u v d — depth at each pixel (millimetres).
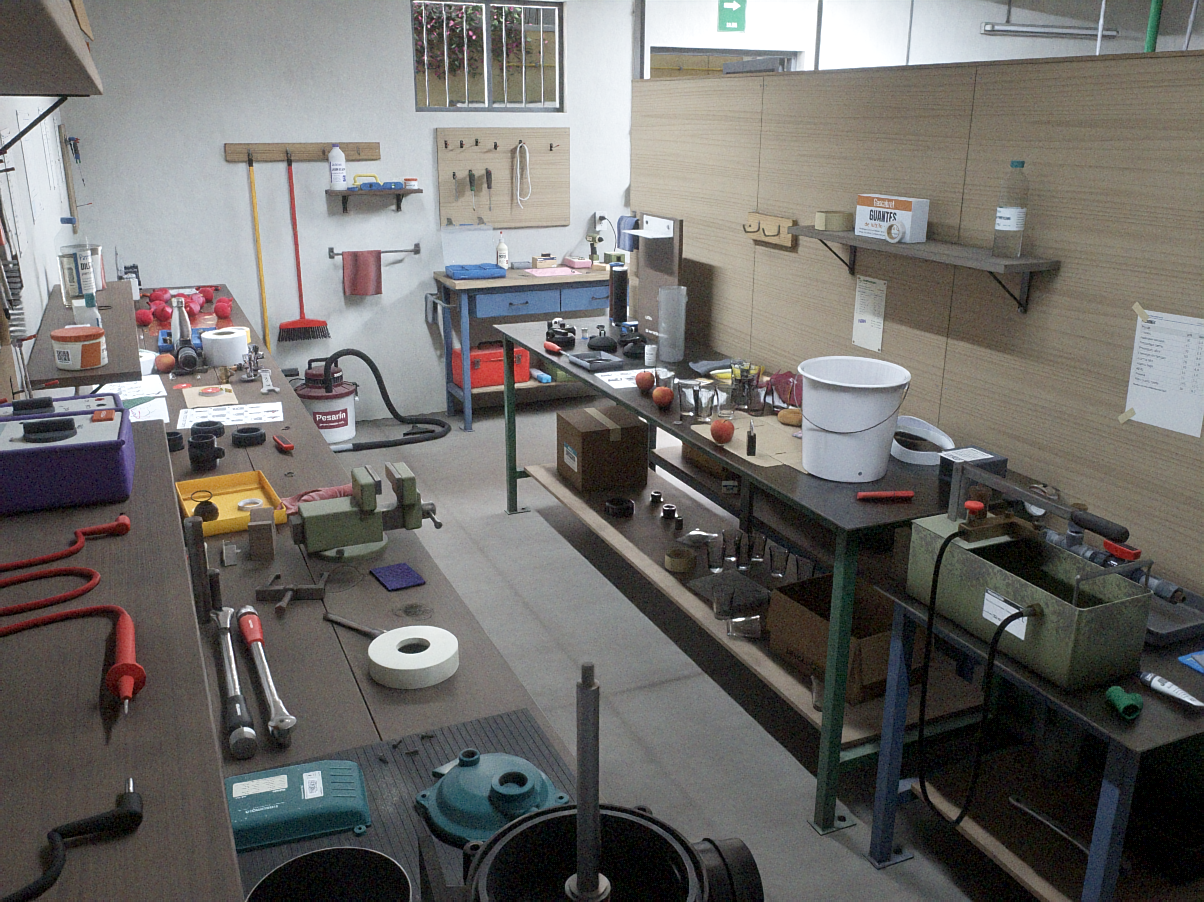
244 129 5384
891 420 2582
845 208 3227
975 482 2549
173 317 3881
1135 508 2396
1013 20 7170
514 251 6170
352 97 5555
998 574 2041
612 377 3629
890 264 3068
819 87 3272
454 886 694
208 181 5384
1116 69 2302
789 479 2637
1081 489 2530
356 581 1940
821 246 3363
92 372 2137
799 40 6544
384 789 1341
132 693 554
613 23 6024
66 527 777
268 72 5354
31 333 2403
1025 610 1935
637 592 3942
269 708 1483
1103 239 2386
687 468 4650
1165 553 2338
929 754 2959
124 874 426
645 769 2885
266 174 5489
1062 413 2555
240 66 5294
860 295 3209
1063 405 2549
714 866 690
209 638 1729
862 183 3139
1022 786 2470
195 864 432
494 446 5638
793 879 2475
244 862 1209
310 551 2016
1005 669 2006
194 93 5243
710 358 3918
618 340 4158
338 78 5500
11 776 488
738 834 2628
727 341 3977
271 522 2020
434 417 6162
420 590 1905
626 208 6386
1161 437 2311
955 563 2149
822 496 2522
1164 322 2269
